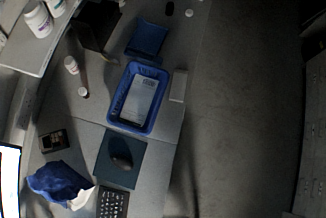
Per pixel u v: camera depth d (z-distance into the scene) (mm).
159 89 867
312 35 2291
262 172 1839
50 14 433
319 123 1657
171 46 930
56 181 539
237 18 2208
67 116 747
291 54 2264
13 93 518
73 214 651
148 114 831
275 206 1783
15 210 365
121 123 795
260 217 1725
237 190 1746
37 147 677
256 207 1742
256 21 2263
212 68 1978
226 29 2132
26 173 623
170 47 928
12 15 391
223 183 1735
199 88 1899
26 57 411
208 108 1872
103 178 724
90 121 770
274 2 2436
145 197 748
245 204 1728
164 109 854
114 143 770
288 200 1827
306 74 2084
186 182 1669
